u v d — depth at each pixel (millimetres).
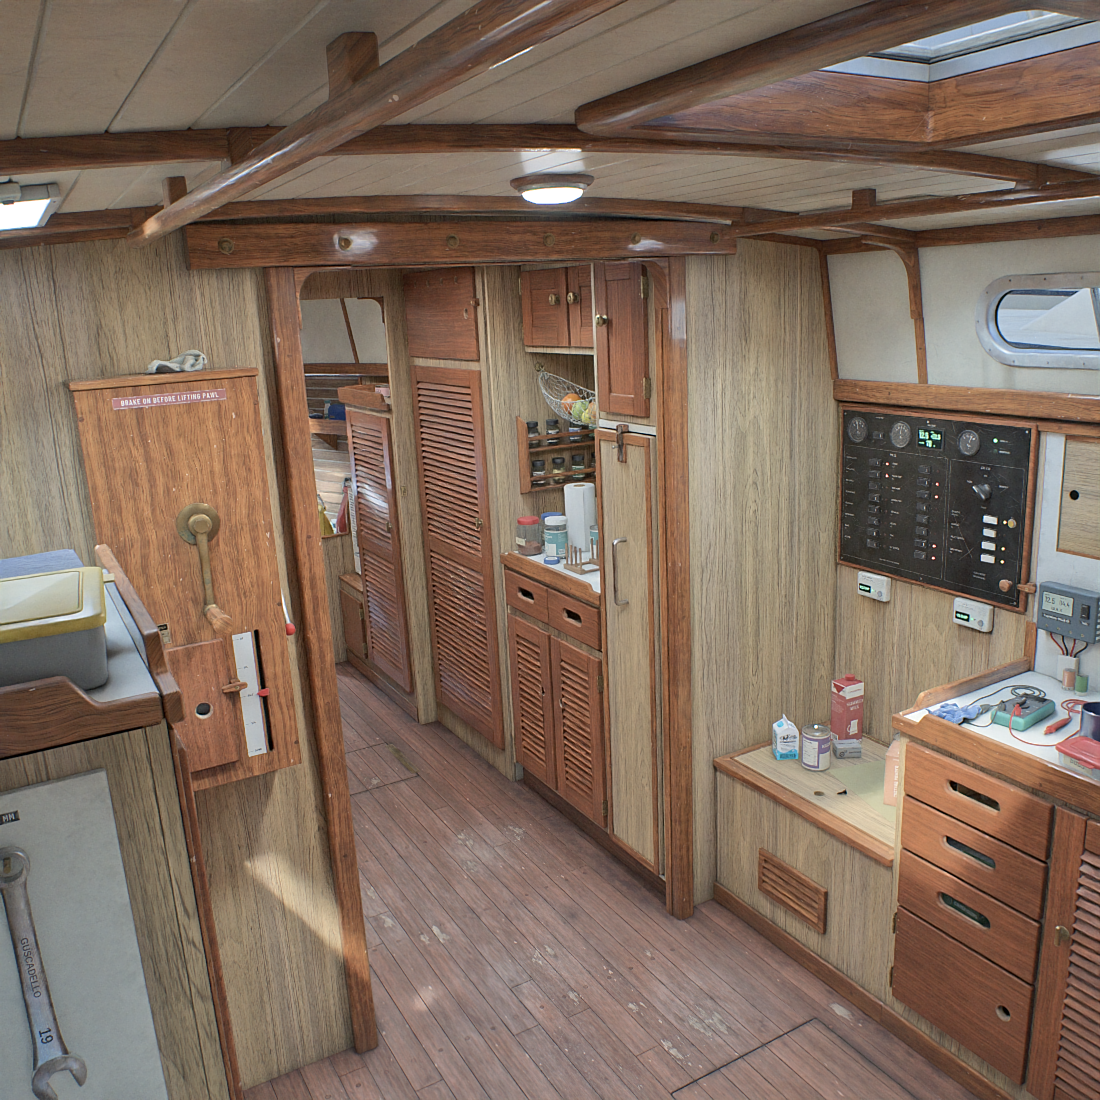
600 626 2950
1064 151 1410
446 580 3922
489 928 2836
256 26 592
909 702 2751
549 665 3260
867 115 1197
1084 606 2195
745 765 2758
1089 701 2197
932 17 646
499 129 1065
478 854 3225
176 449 1804
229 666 1931
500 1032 2421
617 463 2695
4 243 1709
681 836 2763
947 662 2612
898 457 2621
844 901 2437
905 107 1227
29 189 1134
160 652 910
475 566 3631
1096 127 1235
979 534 2438
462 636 3865
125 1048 875
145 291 1844
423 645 4189
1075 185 1465
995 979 2039
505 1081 2263
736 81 825
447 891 3027
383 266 2061
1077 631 2228
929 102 1245
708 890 2910
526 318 3261
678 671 2640
